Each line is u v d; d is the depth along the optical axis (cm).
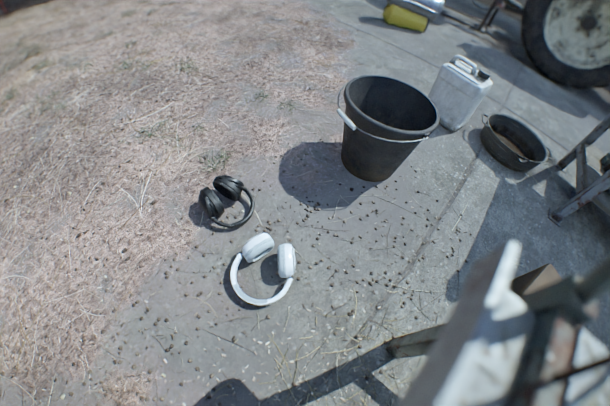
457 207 91.9
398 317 67.3
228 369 56.4
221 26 167.7
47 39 152.7
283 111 113.5
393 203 89.9
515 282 66.9
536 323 22.7
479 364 20.5
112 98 110.9
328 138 105.8
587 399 15.8
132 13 181.6
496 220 90.2
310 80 130.9
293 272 66.9
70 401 46.1
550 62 185.8
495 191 99.2
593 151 96.6
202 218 78.9
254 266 72.3
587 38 162.8
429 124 79.1
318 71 137.8
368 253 77.9
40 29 165.9
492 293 18.7
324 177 93.6
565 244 86.7
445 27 231.1
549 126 141.9
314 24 183.1
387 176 92.6
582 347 18.6
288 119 110.4
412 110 88.0
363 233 81.8
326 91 126.7
